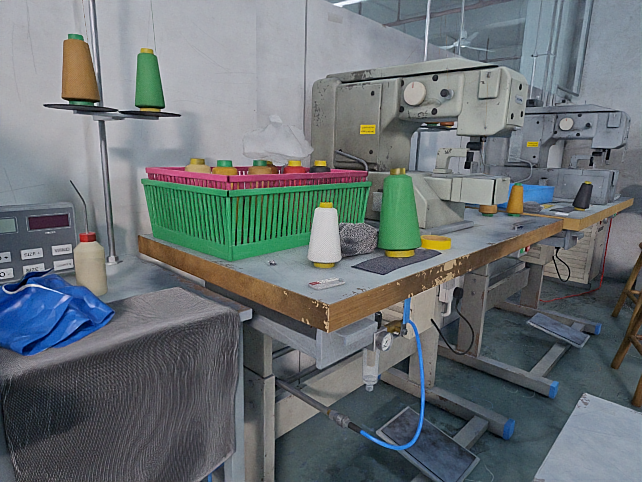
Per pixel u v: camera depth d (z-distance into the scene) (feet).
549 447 4.601
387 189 2.569
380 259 2.582
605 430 2.612
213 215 2.445
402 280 2.217
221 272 2.359
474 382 5.872
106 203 2.725
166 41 3.164
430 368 5.233
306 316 1.910
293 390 3.430
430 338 5.173
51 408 1.474
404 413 4.417
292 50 4.060
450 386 5.753
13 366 1.469
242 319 2.050
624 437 2.552
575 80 11.224
